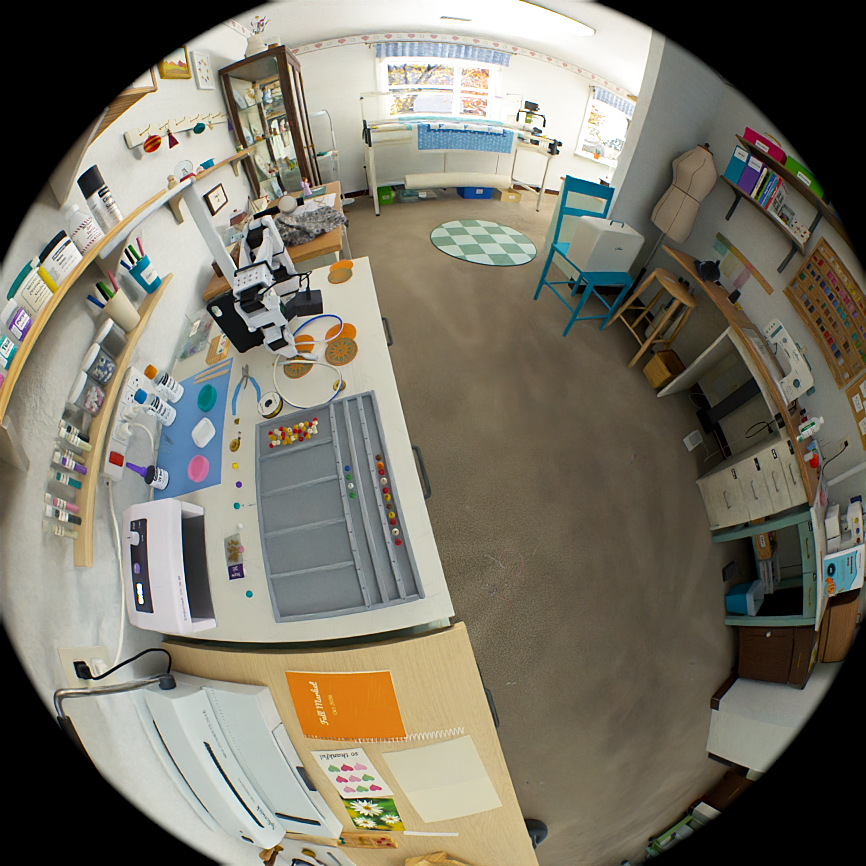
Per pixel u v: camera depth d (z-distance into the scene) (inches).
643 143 21.41
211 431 15.96
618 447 48.65
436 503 44.55
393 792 7.36
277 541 13.71
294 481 15.13
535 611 37.46
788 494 19.11
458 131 56.44
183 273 19.96
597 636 34.83
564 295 66.90
